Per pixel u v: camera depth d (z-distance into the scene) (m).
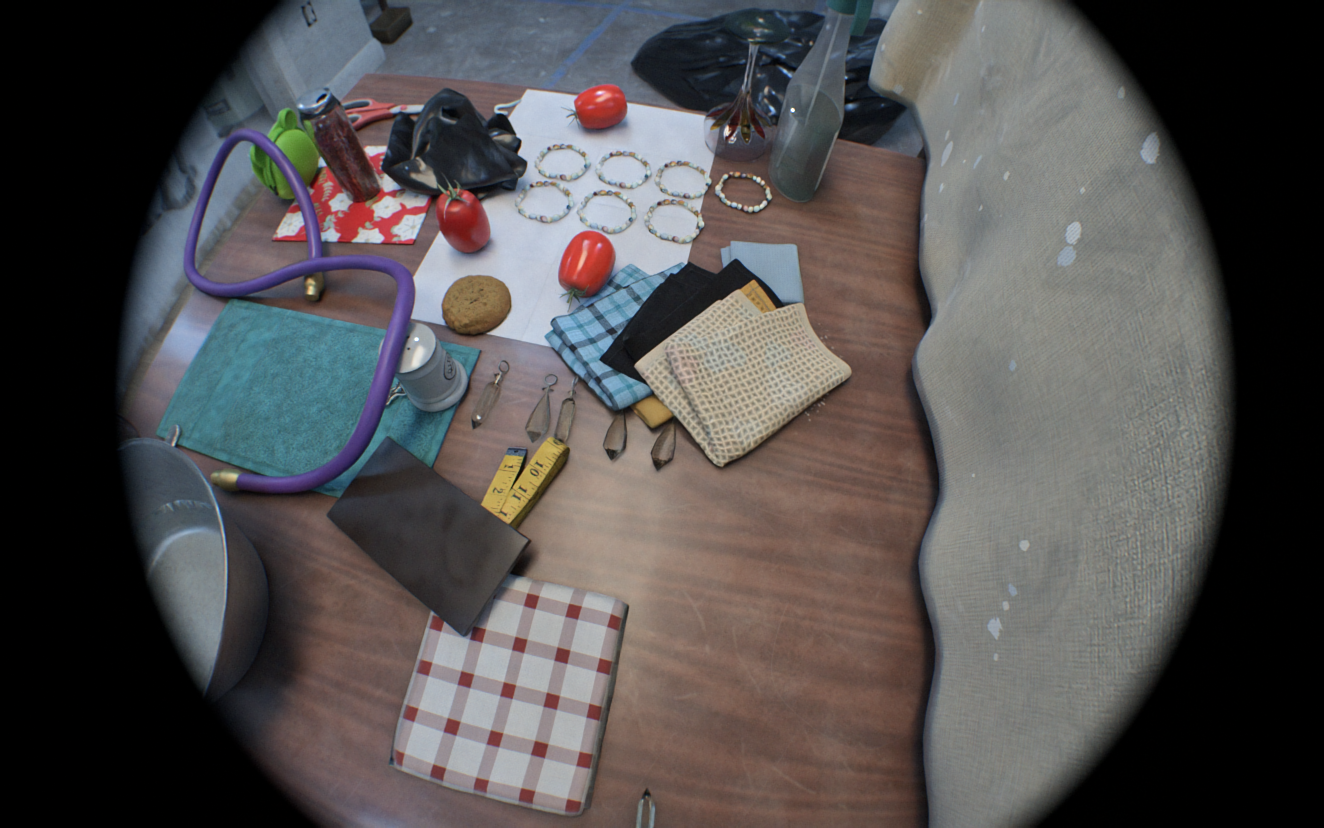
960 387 0.398
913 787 0.348
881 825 0.335
